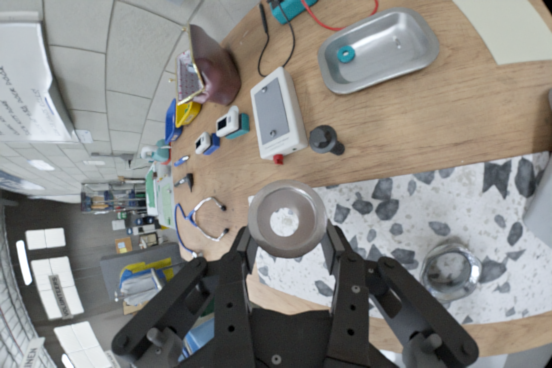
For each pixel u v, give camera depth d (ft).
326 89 0.586
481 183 0.262
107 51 0.899
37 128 1.162
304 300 0.689
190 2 0.775
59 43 0.498
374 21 0.366
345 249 0.271
